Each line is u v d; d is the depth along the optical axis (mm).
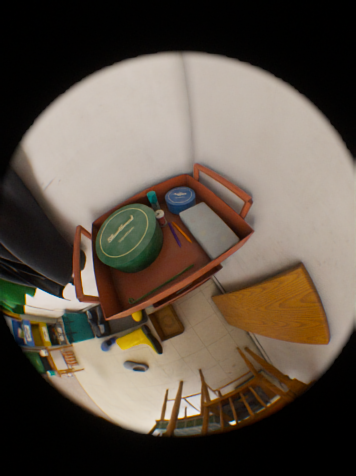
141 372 519
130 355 612
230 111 98
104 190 252
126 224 257
